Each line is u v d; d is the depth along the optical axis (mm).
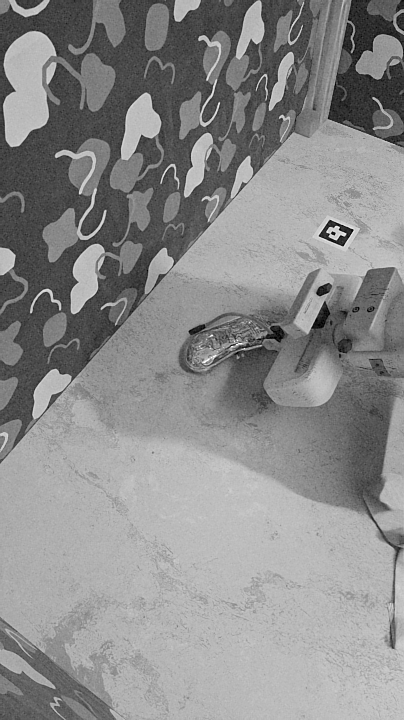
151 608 625
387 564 648
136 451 726
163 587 637
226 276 882
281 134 1026
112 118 577
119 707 573
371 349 574
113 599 630
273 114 947
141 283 823
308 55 953
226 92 764
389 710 568
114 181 636
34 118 483
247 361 798
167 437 737
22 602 628
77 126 536
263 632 610
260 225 942
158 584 638
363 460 717
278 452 724
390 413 753
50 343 685
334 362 643
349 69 992
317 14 901
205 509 685
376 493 691
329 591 633
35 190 529
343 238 924
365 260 899
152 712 570
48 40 453
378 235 928
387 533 663
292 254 906
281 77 900
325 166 1022
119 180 644
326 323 646
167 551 658
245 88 808
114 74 545
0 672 401
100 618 619
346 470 710
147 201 723
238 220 948
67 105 510
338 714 567
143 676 588
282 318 838
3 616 620
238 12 687
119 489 699
